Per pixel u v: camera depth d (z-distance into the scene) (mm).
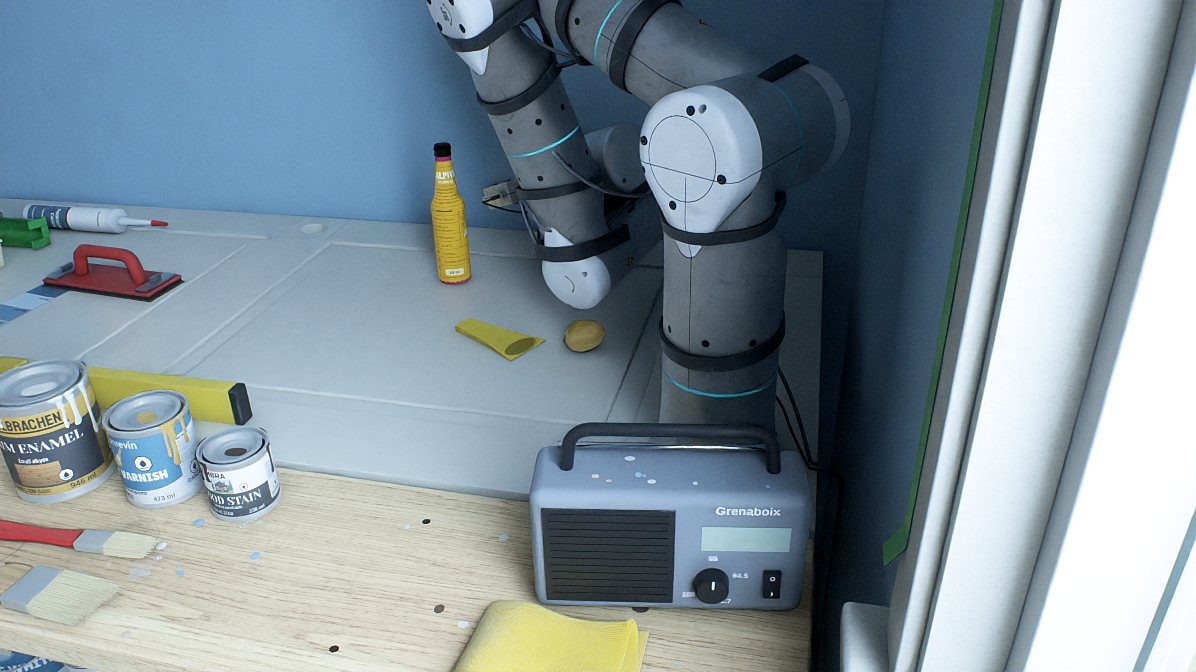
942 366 518
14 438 917
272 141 1729
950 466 506
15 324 1364
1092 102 391
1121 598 474
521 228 1693
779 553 760
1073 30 380
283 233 1682
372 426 1090
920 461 561
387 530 913
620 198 1234
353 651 770
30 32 1739
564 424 1098
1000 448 480
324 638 783
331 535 907
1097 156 401
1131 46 377
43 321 1371
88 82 1762
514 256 1568
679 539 758
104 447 990
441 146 1368
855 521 1118
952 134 633
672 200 831
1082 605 481
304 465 1026
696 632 783
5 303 1430
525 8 1029
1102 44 379
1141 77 382
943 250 631
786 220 1568
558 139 1121
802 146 832
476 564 866
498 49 1051
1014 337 450
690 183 808
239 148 1753
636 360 1236
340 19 1583
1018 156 421
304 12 1592
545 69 1089
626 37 916
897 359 844
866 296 1277
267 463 928
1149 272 392
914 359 729
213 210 1835
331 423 1098
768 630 783
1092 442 437
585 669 740
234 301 1417
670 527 750
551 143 1119
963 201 492
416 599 825
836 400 1709
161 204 1858
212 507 934
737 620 795
